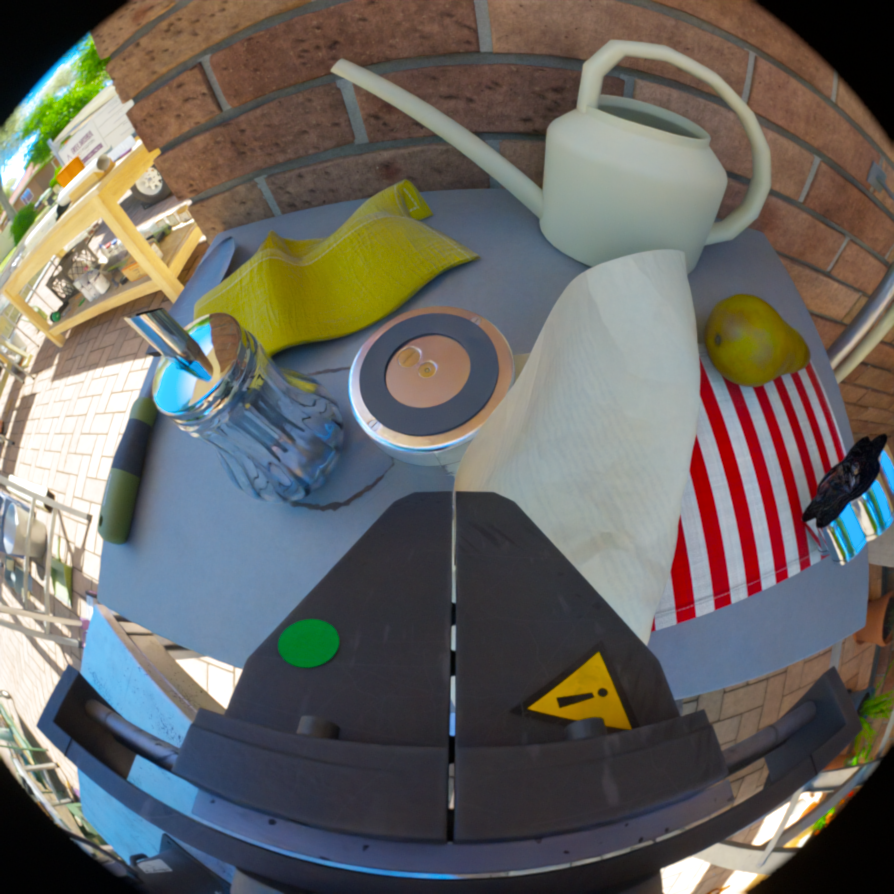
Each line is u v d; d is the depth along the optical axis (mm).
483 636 59
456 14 144
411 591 69
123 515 216
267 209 344
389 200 282
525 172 297
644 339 185
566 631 59
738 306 170
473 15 144
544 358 154
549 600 66
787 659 140
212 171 278
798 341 169
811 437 187
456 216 301
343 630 60
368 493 218
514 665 53
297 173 301
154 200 2329
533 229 285
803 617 147
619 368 188
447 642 58
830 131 96
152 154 1046
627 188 183
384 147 287
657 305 186
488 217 296
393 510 95
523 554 78
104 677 186
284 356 263
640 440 181
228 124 229
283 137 258
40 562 1157
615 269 181
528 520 90
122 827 105
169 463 244
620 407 188
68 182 800
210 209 328
